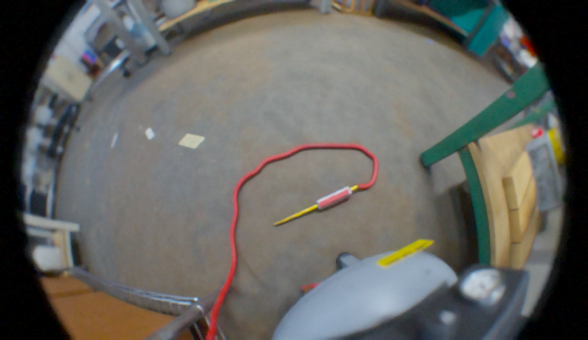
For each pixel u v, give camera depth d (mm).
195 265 346
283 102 457
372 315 124
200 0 1228
